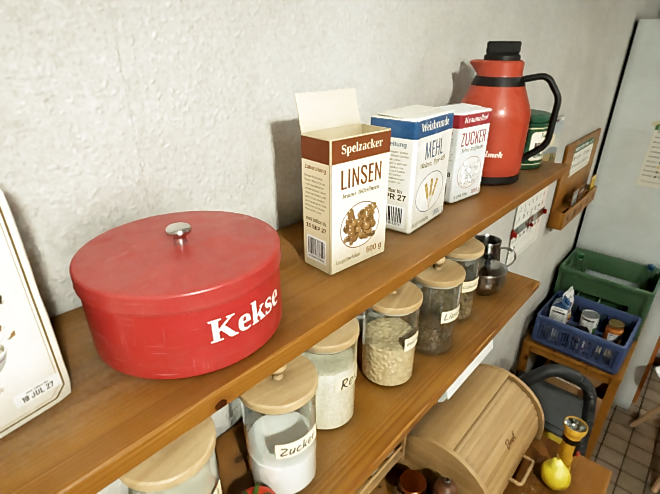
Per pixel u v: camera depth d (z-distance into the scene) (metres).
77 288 0.314
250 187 0.542
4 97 0.333
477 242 0.864
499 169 0.763
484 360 1.660
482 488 0.955
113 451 0.271
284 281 0.465
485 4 0.850
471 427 1.064
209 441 0.431
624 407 2.447
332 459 0.597
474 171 0.701
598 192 2.176
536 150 0.770
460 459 0.976
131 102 0.405
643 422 2.362
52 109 0.359
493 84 0.723
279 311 0.389
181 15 0.415
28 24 0.331
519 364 2.093
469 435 1.045
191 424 0.308
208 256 0.344
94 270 0.324
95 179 0.401
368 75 0.649
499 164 0.759
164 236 0.378
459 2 0.778
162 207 0.460
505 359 1.931
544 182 0.814
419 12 0.697
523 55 1.067
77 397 0.313
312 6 0.531
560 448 1.118
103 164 0.402
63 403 0.307
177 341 0.313
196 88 0.449
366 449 0.612
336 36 0.576
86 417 0.296
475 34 0.856
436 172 0.590
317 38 0.552
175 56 0.423
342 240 0.470
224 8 0.446
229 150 0.502
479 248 0.839
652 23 1.829
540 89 1.231
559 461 1.058
